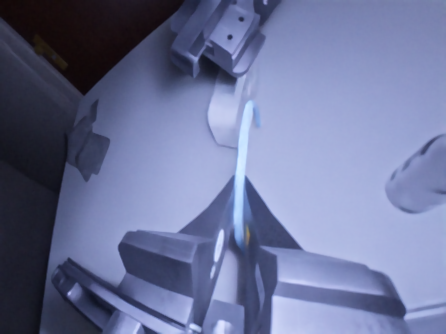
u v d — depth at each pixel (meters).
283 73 0.206
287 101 0.191
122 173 0.406
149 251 0.050
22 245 1.361
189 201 0.262
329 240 0.108
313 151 0.147
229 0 0.076
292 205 0.151
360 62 0.116
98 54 0.859
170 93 0.394
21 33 0.770
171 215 0.276
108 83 0.674
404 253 0.054
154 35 0.570
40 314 1.254
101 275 0.326
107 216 0.384
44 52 0.853
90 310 0.068
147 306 0.051
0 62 0.775
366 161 0.096
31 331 1.139
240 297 0.157
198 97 0.328
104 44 0.819
